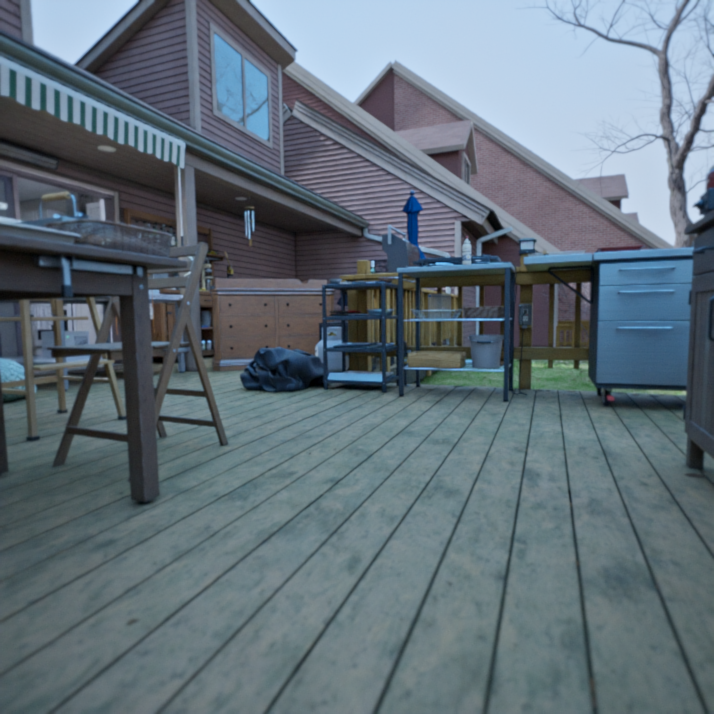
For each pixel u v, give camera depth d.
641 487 1.540
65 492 1.566
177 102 6.759
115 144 4.779
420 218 8.992
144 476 1.436
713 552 1.120
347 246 9.573
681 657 0.782
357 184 9.390
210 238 7.343
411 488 1.560
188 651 0.812
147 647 0.823
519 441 2.116
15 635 0.860
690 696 0.702
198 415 2.773
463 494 1.501
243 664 0.779
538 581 1.009
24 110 3.976
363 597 0.959
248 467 1.801
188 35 6.583
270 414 2.773
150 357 1.448
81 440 2.237
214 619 0.897
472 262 3.176
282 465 1.822
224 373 4.842
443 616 0.897
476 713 0.678
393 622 0.880
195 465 1.833
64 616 0.913
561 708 0.684
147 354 1.437
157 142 4.251
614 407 2.840
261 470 1.764
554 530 1.244
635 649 0.802
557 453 1.926
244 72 7.681
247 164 5.589
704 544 1.165
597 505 1.402
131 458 1.445
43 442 2.213
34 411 2.259
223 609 0.928
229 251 7.950
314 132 9.619
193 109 6.661
